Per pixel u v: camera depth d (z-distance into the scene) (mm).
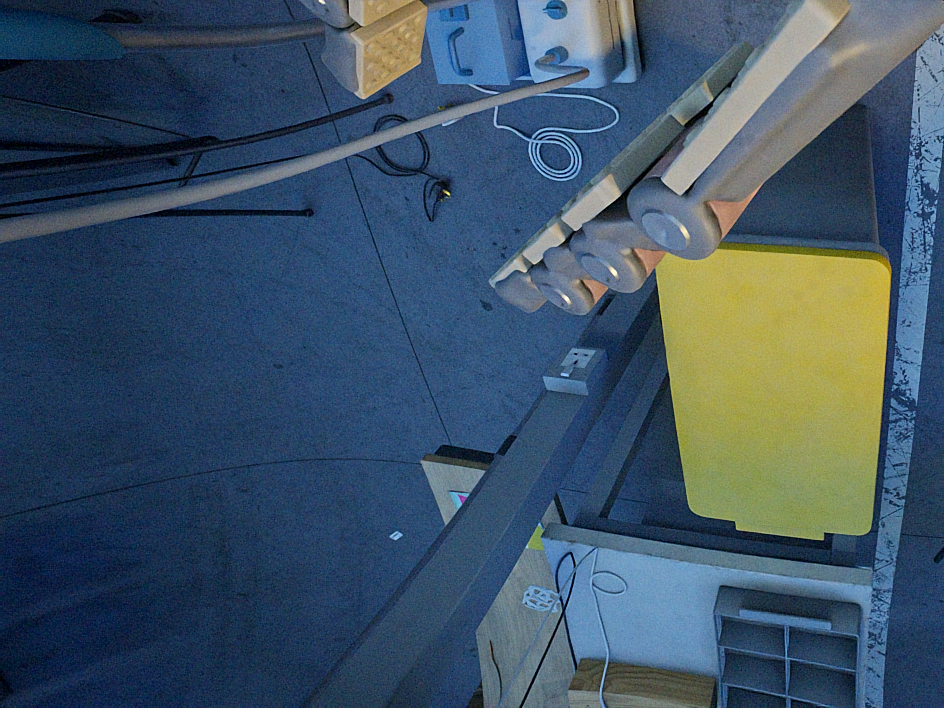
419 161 1554
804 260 650
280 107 1550
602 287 120
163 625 2535
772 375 716
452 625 721
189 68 1533
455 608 720
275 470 2226
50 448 2166
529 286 123
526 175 1520
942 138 1318
